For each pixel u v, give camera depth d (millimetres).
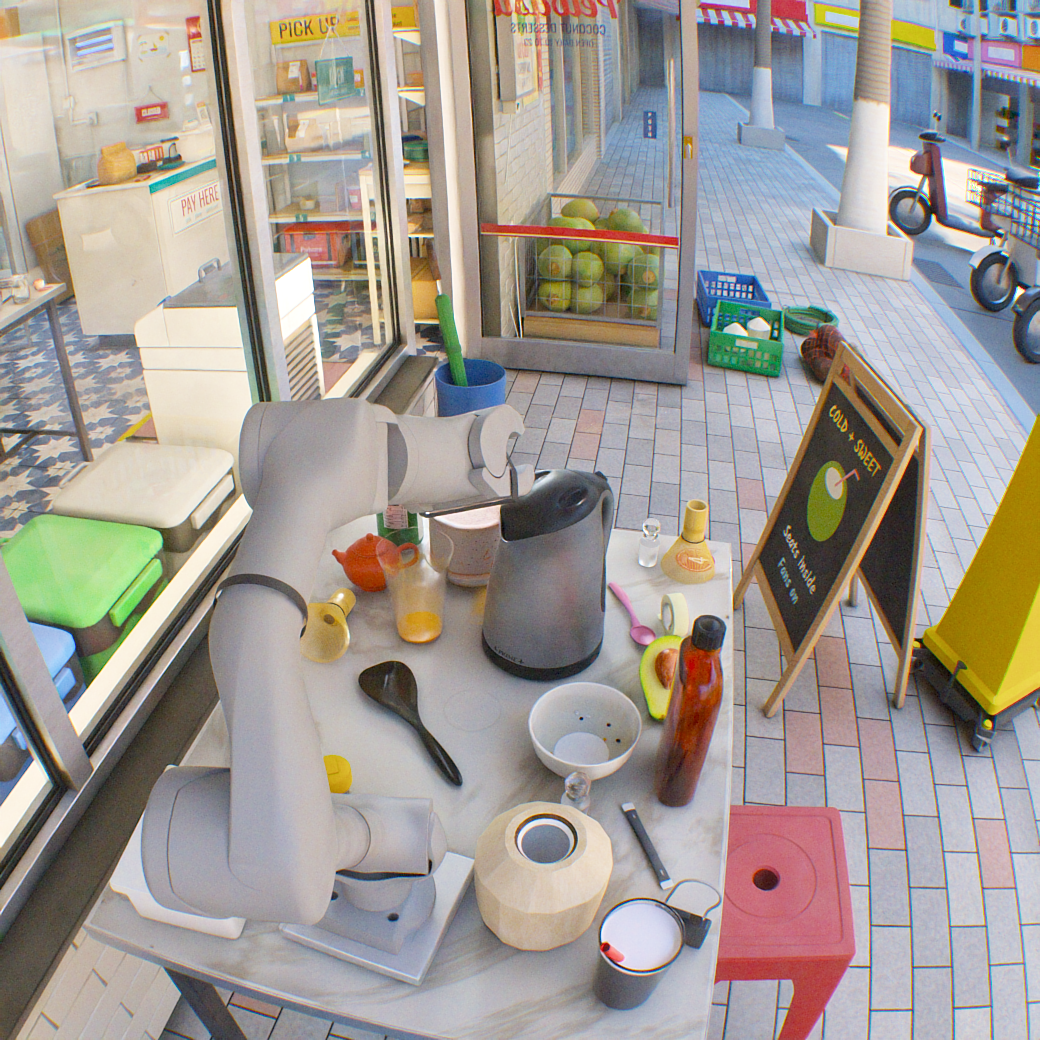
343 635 1044
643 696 940
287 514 402
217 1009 894
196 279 4149
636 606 1073
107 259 3879
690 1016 609
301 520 403
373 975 681
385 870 650
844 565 1583
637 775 846
